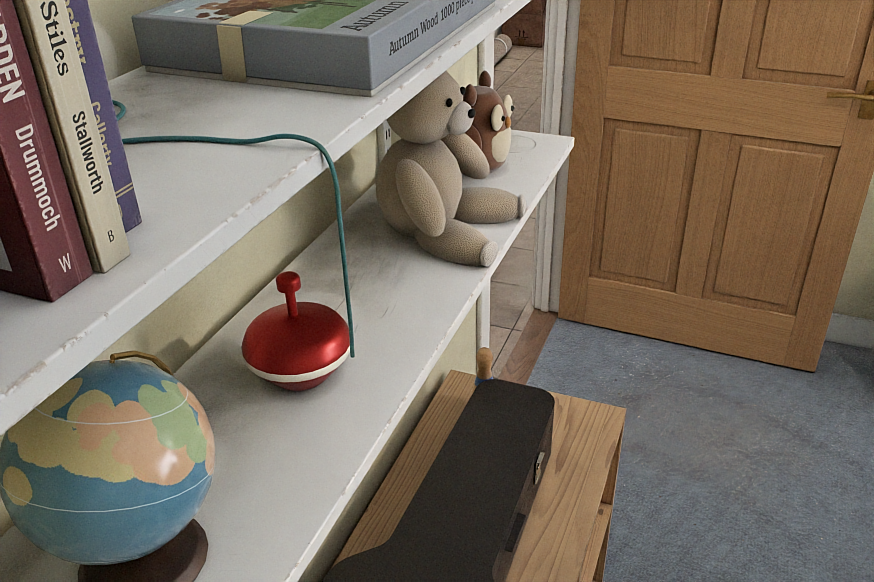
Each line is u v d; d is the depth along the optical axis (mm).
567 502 1495
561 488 1525
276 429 795
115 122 442
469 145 1131
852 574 2107
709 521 2266
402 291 1004
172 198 505
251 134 594
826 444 2515
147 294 421
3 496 552
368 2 724
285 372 792
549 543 1416
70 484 526
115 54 733
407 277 1032
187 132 600
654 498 2342
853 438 2535
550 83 2696
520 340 3010
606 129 2666
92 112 400
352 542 1427
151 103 656
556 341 3001
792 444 2518
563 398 1745
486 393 1566
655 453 2497
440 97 1003
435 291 1003
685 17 2387
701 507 2310
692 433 2569
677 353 2924
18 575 654
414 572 1216
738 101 2444
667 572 2124
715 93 2459
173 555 648
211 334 956
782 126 2430
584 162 2745
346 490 727
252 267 1014
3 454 552
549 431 1534
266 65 675
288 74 672
